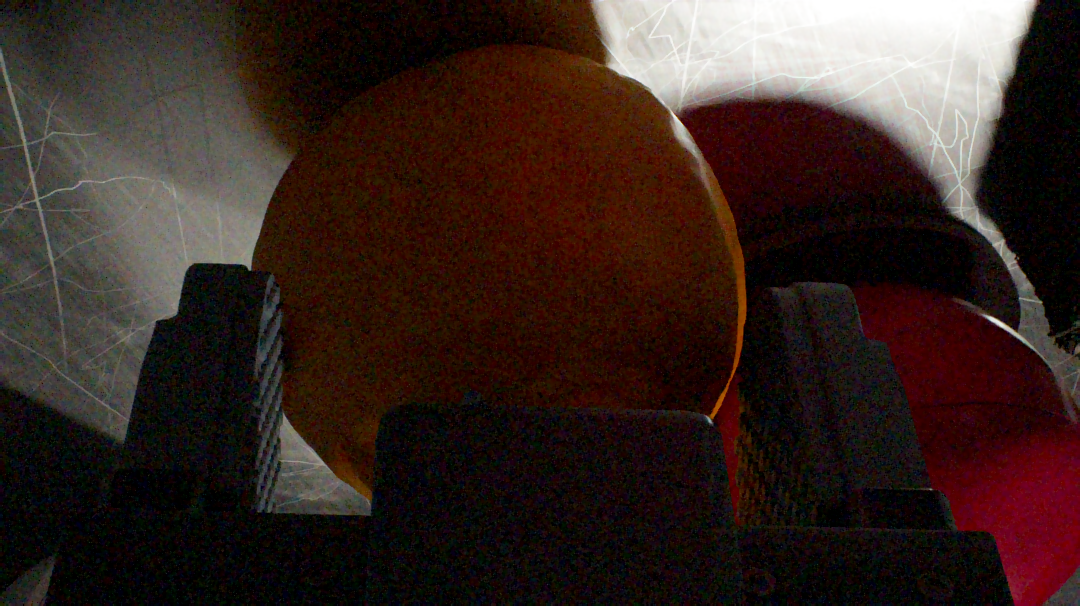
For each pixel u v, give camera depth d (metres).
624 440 0.174
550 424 0.175
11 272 0.303
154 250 0.305
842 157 0.319
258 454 0.226
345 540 0.193
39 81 0.275
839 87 0.307
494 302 0.245
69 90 0.277
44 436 0.336
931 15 0.298
